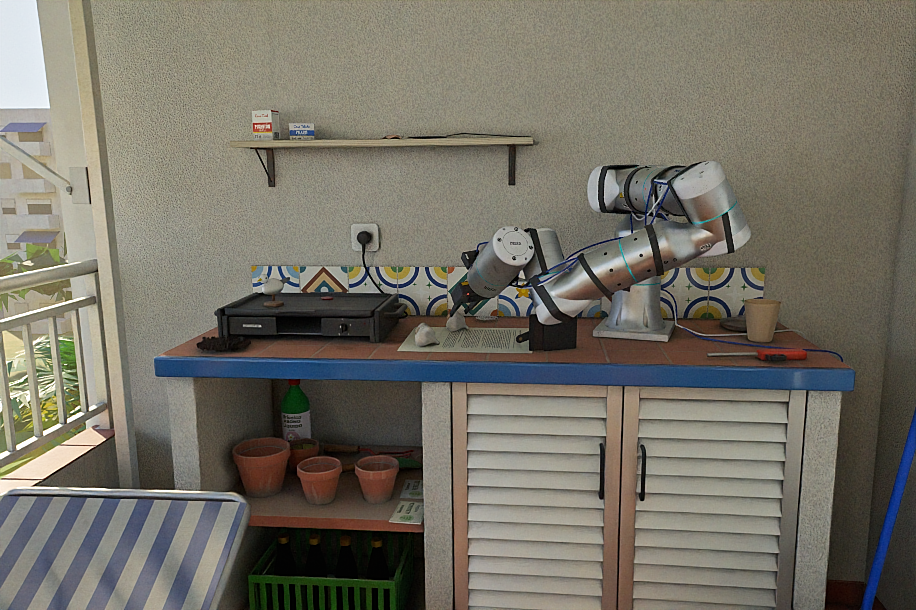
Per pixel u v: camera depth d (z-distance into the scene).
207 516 1.558
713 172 1.482
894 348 2.081
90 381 2.418
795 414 1.671
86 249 2.333
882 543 1.791
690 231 1.548
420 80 2.127
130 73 2.213
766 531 1.731
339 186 2.210
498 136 2.133
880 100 2.011
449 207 2.187
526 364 1.689
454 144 2.004
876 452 2.185
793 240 2.101
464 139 1.999
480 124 2.132
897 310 2.067
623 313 1.948
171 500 1.593
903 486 1.758
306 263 2.266
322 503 1.934
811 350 1.777
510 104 2.113
